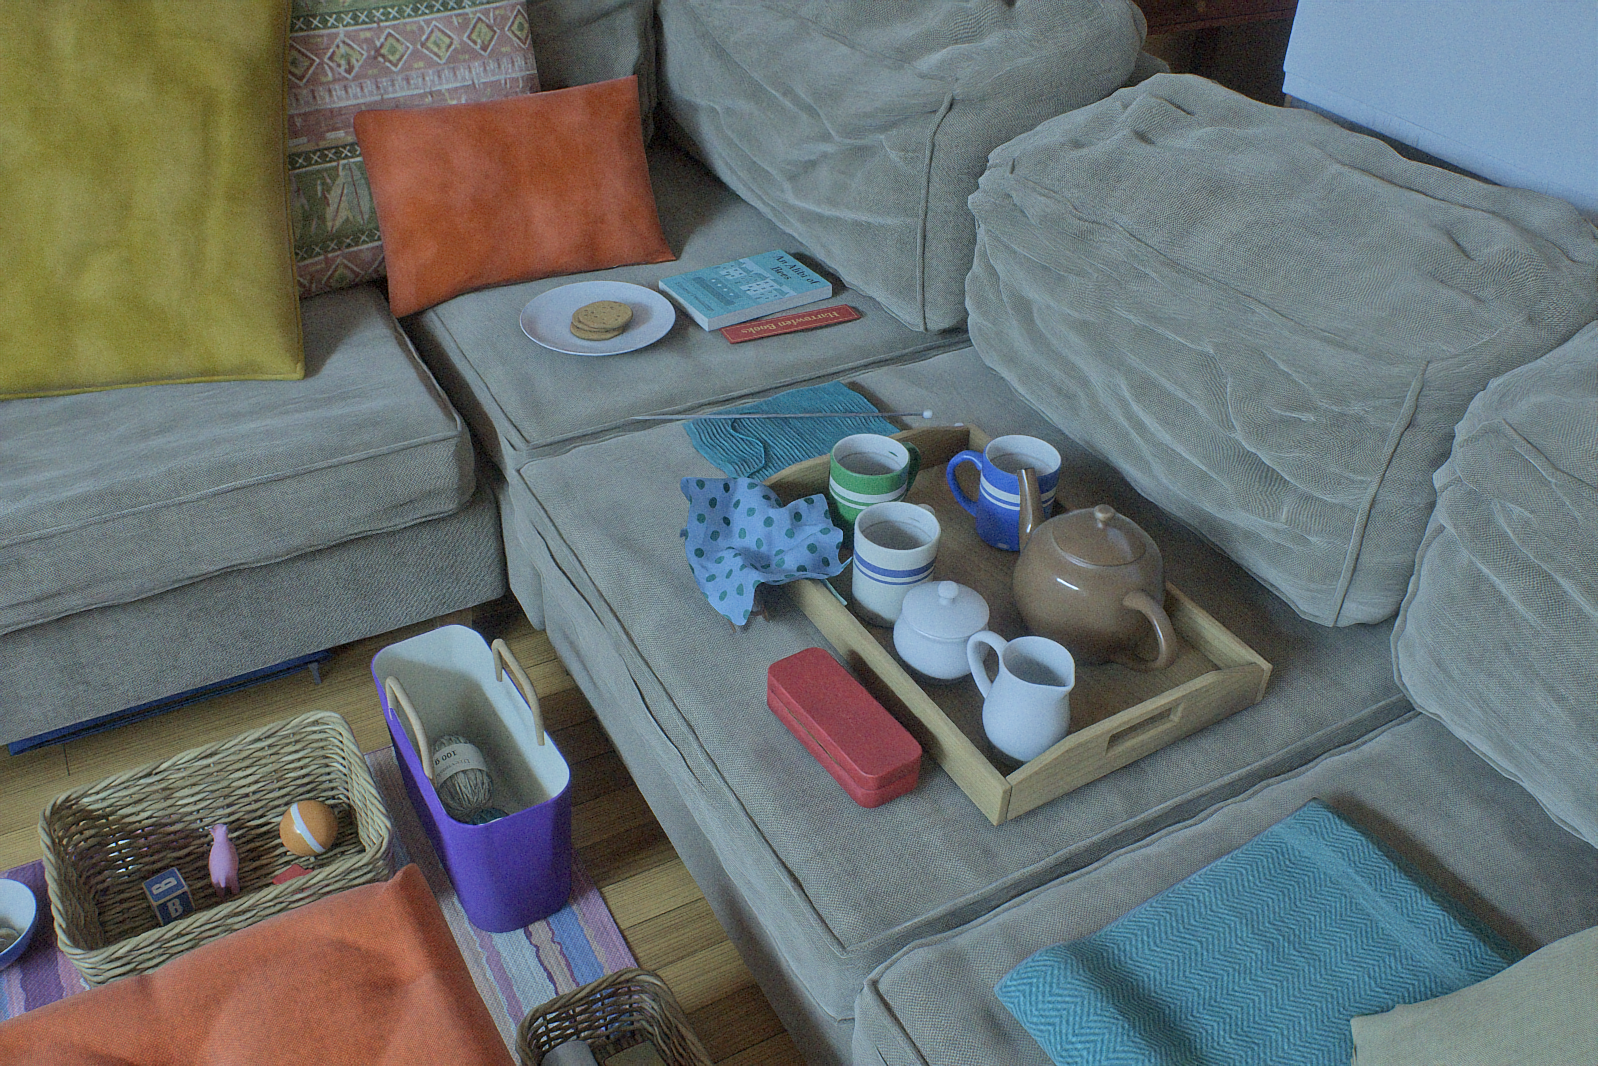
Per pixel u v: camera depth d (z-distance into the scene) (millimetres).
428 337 1819
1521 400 1092
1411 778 1183
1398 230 1243
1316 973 987
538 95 1842
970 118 1570
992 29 1610
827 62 1718
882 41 1688
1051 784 1126
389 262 1785
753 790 1147
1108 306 1366
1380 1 1525
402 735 1488
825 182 1749
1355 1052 930
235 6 1594
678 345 1759
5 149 1477
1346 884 1051
